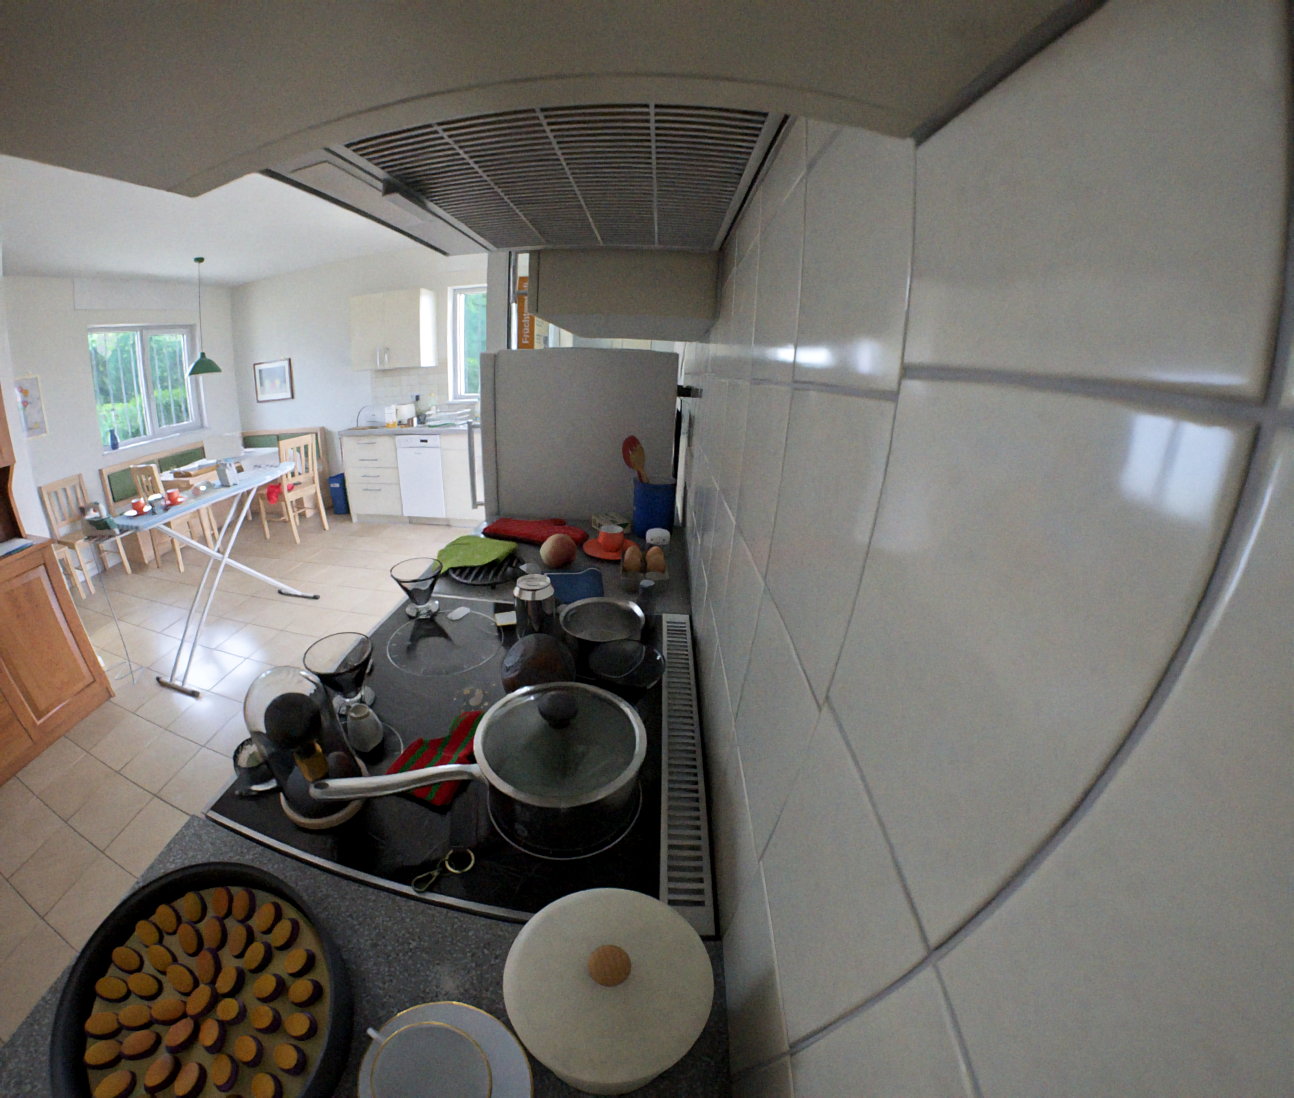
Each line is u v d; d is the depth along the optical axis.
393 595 2.670
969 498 0.108
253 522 3.815
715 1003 0.258
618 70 0.096
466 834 0.400
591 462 1.334
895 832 0.121
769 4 0.062
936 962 0.082
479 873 0.363
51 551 1.066
